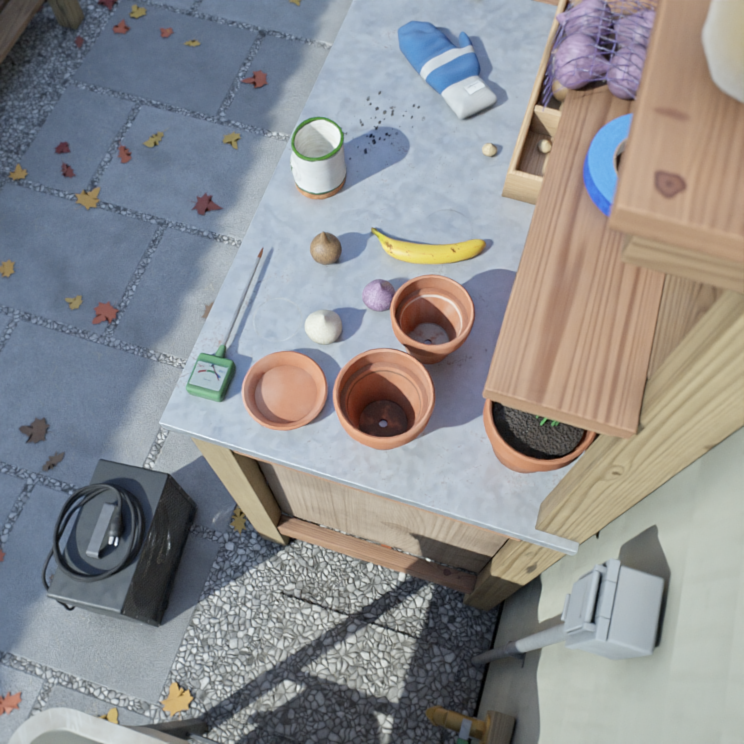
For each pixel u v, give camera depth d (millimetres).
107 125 2373
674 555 717
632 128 392
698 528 660
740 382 500
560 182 690
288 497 1499
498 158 1237
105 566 1534
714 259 411
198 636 1766
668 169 374
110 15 2567
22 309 2107
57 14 2493
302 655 1744
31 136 2355
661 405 565
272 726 1684
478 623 1784
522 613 1477
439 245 1140
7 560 1830
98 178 2293
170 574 1785
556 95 1251
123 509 1583
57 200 2256
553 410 604
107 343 2070
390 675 1729
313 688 1716
